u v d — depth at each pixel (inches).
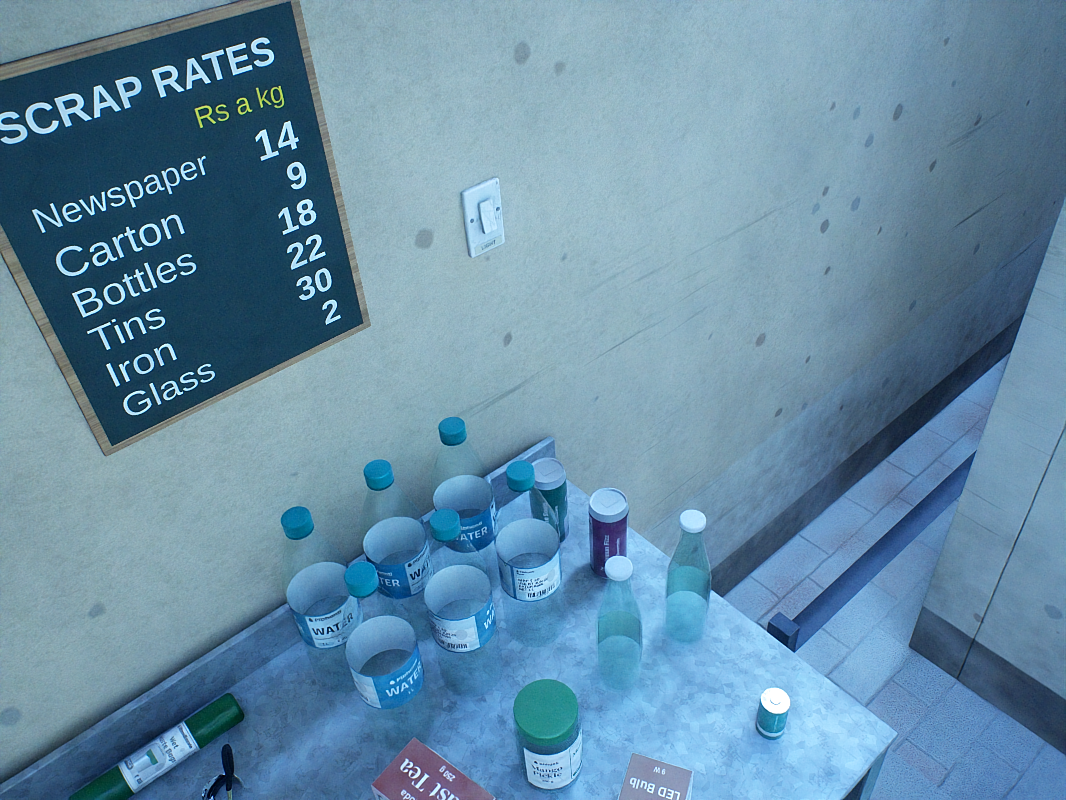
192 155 32.16
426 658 45.17
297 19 32.43
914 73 64.46
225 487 40.46
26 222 29.53
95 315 32.51
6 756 39.32
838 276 71.37
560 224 47.11
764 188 58.42
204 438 38.49
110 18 28.71
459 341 46.14
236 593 43.92
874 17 57.72
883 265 76.01
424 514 50.73
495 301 46.54
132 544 38.56
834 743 40.35
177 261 33.63
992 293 97.94
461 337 46.10
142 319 33.77
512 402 51.33
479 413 49.84
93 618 38.99
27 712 38.98
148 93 30.20
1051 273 55.20
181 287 34.22
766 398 72.92
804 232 64.53
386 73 36.19
